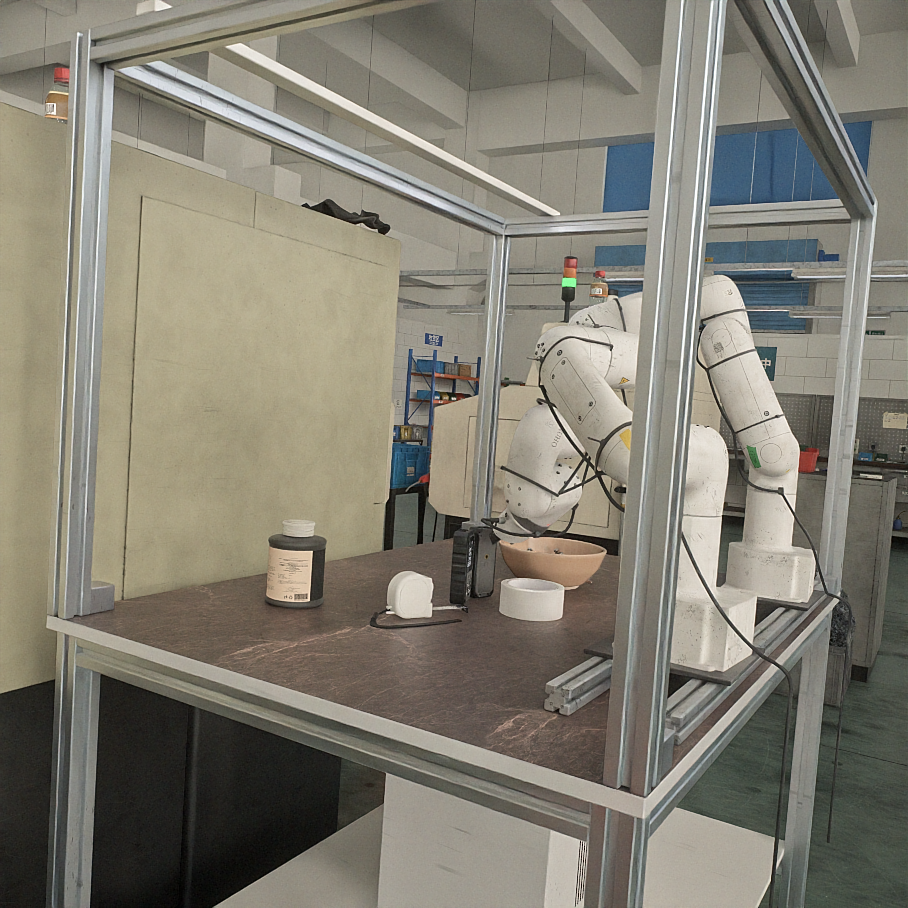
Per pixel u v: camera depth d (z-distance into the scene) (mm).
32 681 1279
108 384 1344
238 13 978
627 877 762
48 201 1232
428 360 14993
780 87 1051
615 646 754
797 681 3456
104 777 1490
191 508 1506
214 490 1548
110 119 1152
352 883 1526
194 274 1465
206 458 1525
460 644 1174
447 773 870
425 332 15514
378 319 1921
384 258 1926
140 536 1418
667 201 726
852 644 3683
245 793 1768
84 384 1165
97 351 1167
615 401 1031
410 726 870
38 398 1246
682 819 1856
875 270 8129
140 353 1386
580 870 1404
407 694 961
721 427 9423
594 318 1528
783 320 14040
